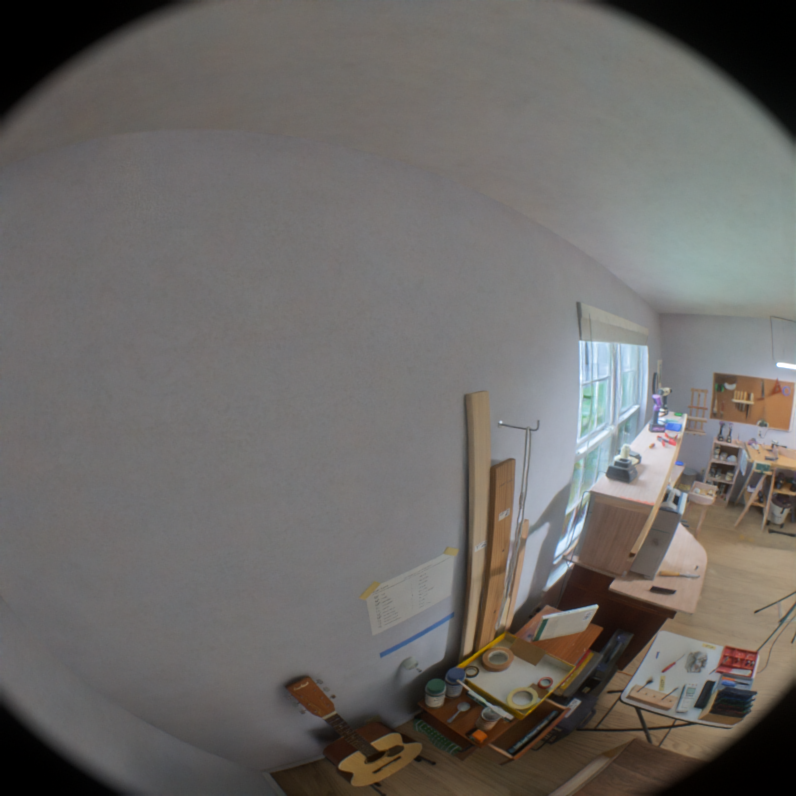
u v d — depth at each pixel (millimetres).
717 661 353
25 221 154
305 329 480
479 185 631
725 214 378
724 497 2143
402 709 868
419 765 591
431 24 99
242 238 391
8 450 212
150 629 345
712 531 1819
